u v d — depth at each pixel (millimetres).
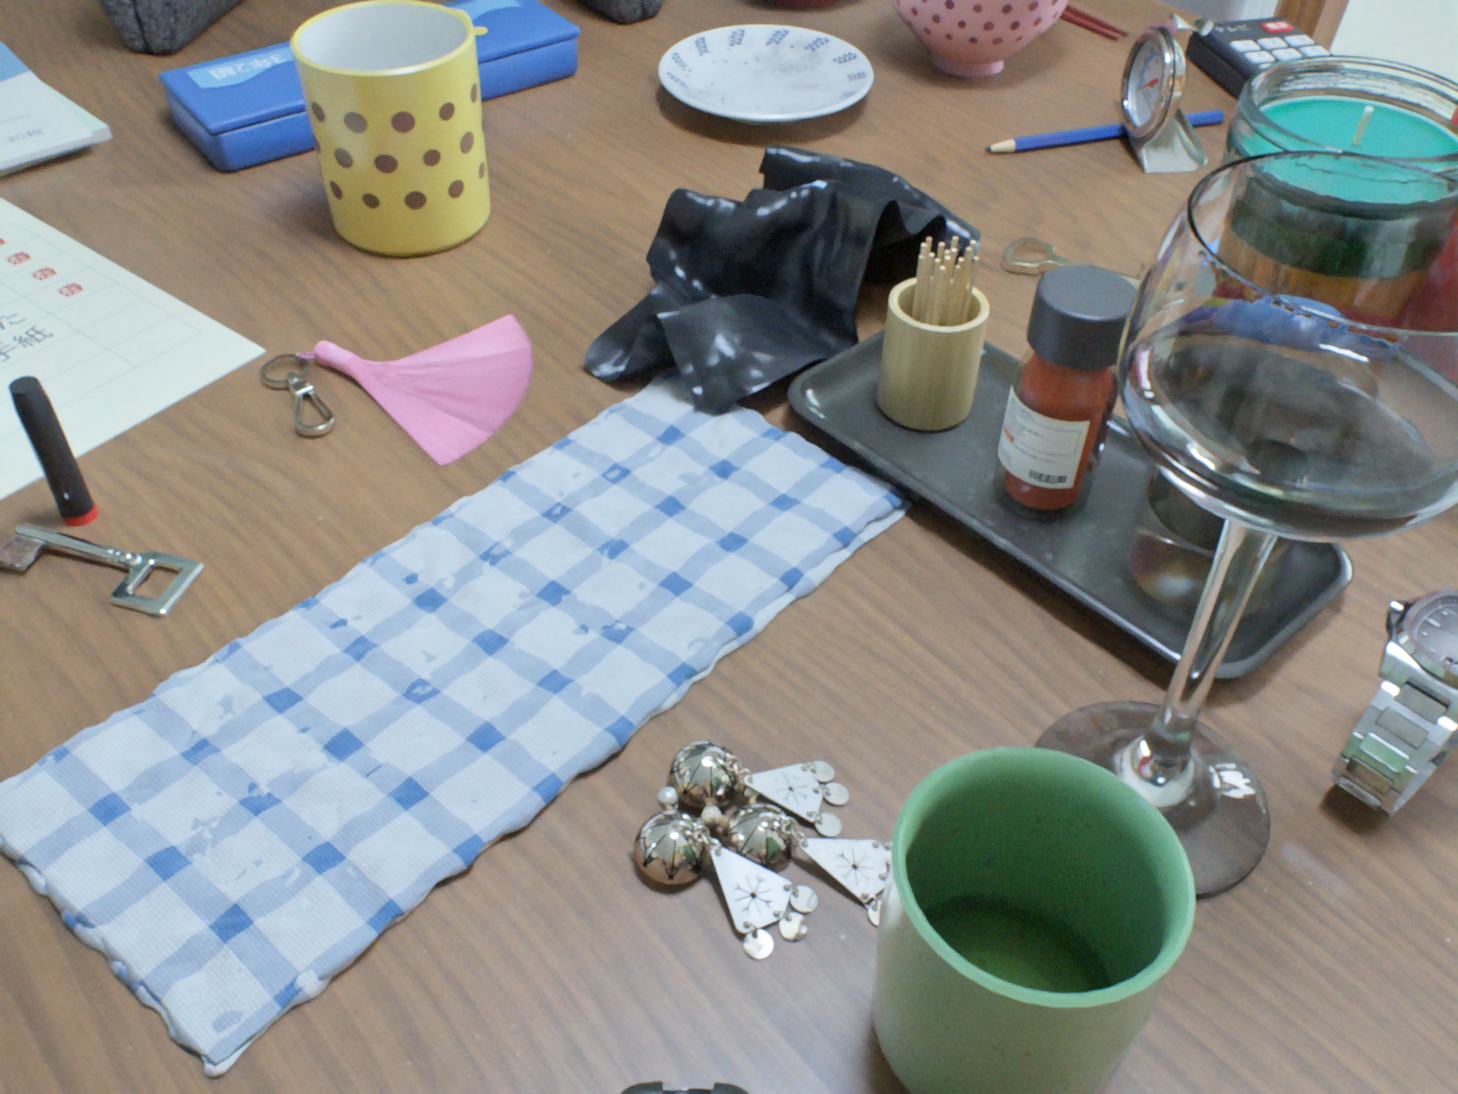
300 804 394
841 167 635
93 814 388
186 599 458
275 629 444
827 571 470
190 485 501
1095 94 758
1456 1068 344
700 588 461
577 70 770
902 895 285
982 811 326
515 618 448
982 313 497
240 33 801
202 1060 340
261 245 626
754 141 710
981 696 432
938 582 470
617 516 487
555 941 366
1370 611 463
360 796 396
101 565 470
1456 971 364
